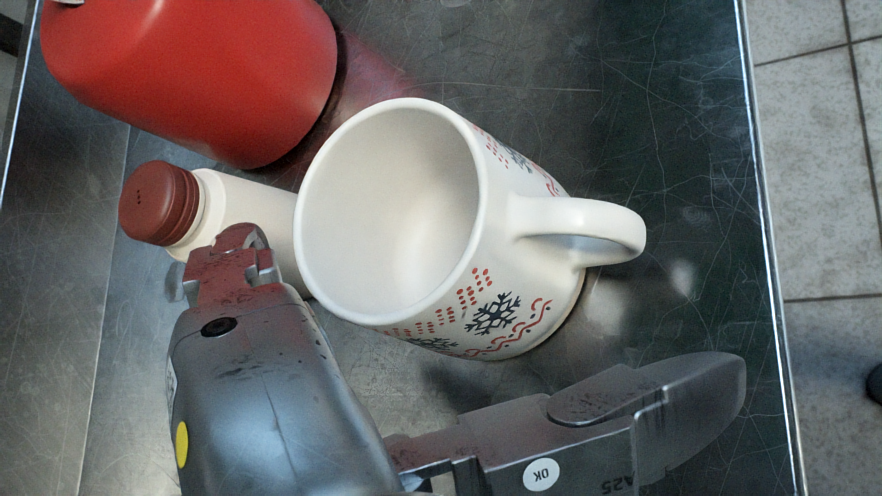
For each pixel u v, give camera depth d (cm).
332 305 22.9
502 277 22.4
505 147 24.4
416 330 22.6
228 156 38.3
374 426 13.0
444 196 31.8
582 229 21.0
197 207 28.4
